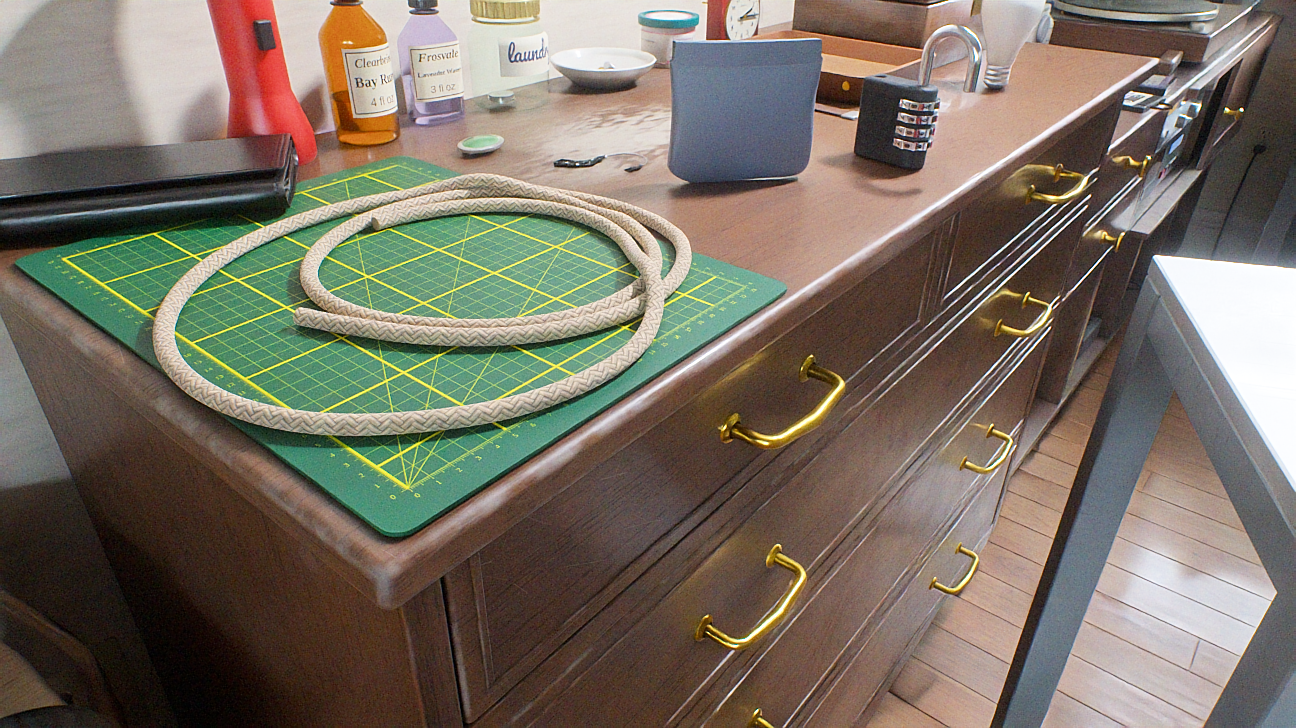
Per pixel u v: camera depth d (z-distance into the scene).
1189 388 0.553
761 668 0.713
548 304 0.456
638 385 0.389
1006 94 0.875
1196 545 1.546
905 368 0.742
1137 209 1.751
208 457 0.358
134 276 0.477
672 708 0.590
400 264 0.496
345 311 0.430
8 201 0.520
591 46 0.984
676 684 0.581
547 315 0.425
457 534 0.313
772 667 0.735
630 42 1.033
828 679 0.900
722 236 0.547
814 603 0.768
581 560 0.429
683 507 0.498
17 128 0.588
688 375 0.408
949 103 0.842
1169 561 1.510
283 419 0.349
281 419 0.349
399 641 0.352
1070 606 0.792
